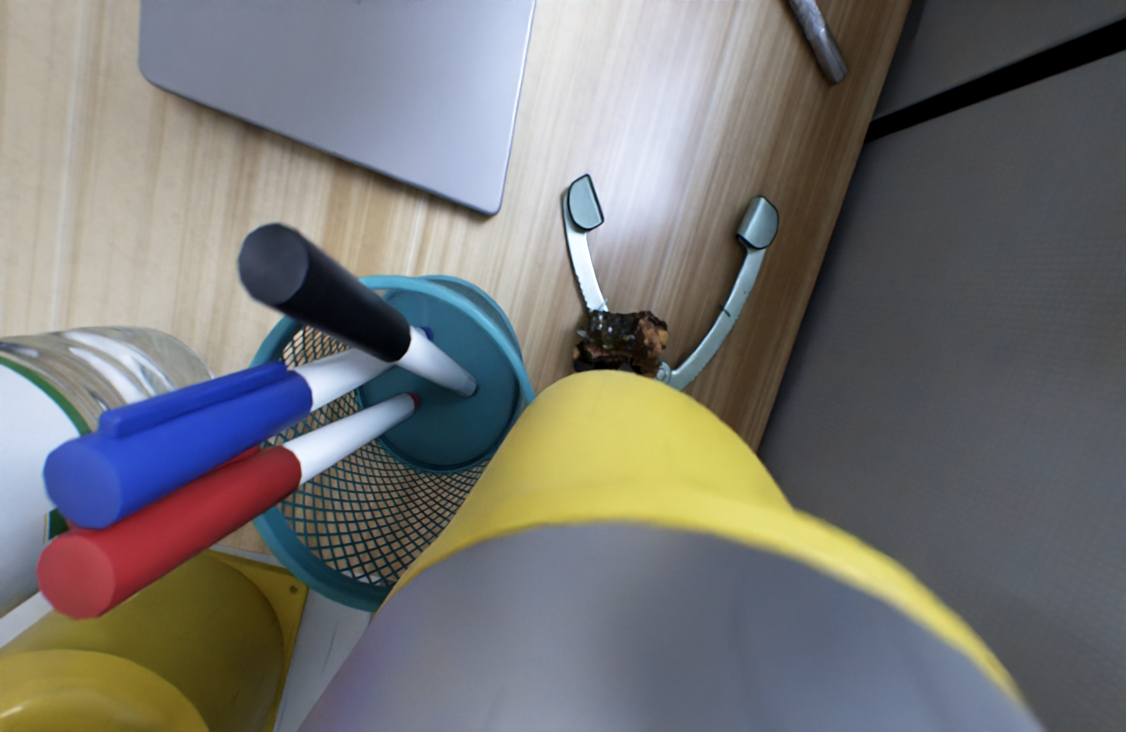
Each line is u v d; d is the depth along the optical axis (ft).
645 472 0.166
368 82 0.530
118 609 0.685
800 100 0.718
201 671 0.702
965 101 0.651
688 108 0.676
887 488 0.623
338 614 0.946
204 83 0.493
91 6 0.490
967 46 0.662
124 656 0.634
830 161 0.754
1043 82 0.550
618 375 0.252
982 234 0.578
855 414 0.702
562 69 0.621
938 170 0.661
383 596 0.396
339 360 0.387
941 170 0.656
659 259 0.715
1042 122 0.540
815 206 0.765
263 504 0.302
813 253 0.784
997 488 0.499
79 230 0.528
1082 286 0.468
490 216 0.638
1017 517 0.475
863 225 0.776
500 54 0.558
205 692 0.694
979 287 0.567
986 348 0.543
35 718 0.591
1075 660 0.410
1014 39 0.597
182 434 0.226
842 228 0.823
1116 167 0.463
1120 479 0.409
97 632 0.644
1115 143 0.468
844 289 0.784
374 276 0.333
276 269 0.211
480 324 0.358
